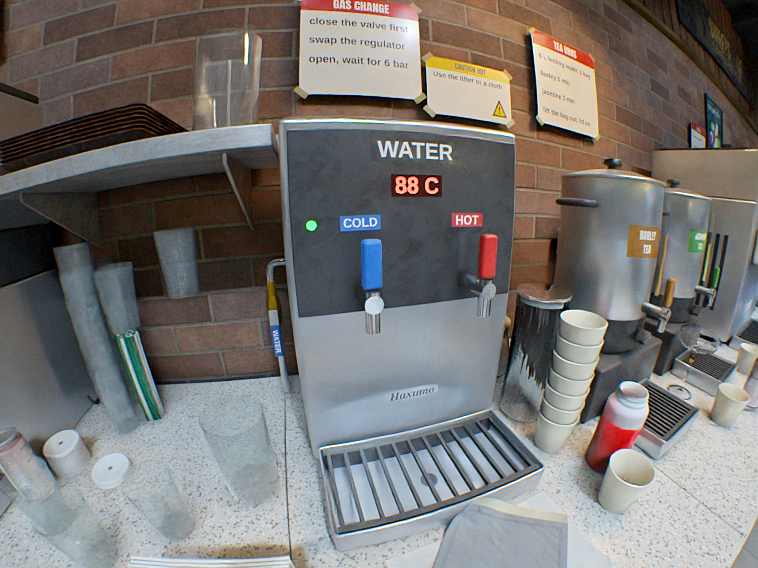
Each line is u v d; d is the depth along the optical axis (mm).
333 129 326
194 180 567
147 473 371
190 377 672
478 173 385
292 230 344
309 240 353
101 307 542
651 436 359
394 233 377
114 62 430
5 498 211
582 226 495
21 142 243
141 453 410
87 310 555
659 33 782
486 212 404
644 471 285
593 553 236
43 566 165
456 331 446
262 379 692
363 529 298
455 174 378
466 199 391
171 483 364
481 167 384
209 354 671
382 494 381
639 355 480
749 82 1099
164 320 621
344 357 409
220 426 518
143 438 447
